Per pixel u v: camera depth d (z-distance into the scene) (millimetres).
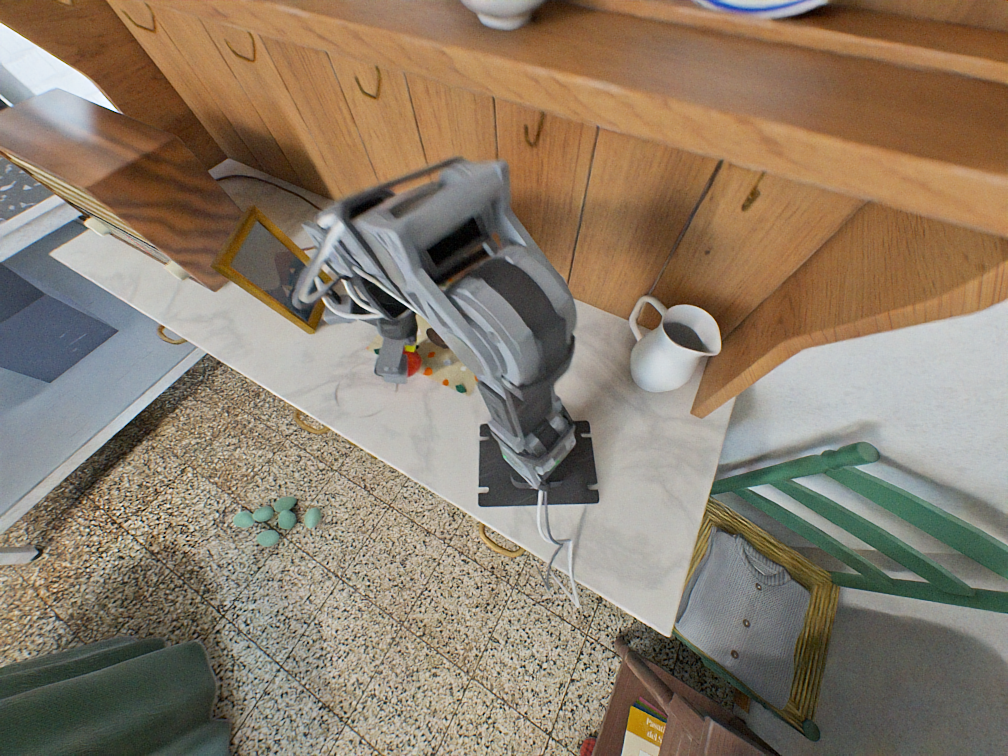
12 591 1232
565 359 217
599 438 512
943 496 596
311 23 245
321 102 548
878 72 190
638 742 903
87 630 1176
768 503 763
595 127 376
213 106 707
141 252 688
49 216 956
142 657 960
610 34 217
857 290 268
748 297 453
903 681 701
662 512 463
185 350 1429
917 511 512
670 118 185
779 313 386
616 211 446
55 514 1353
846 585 802
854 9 232
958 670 632
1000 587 630
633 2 224
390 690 1094
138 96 687
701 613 772
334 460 1441
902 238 246
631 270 514
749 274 426
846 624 861
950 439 493
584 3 236
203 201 565
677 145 194
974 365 395
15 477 1191
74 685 798
